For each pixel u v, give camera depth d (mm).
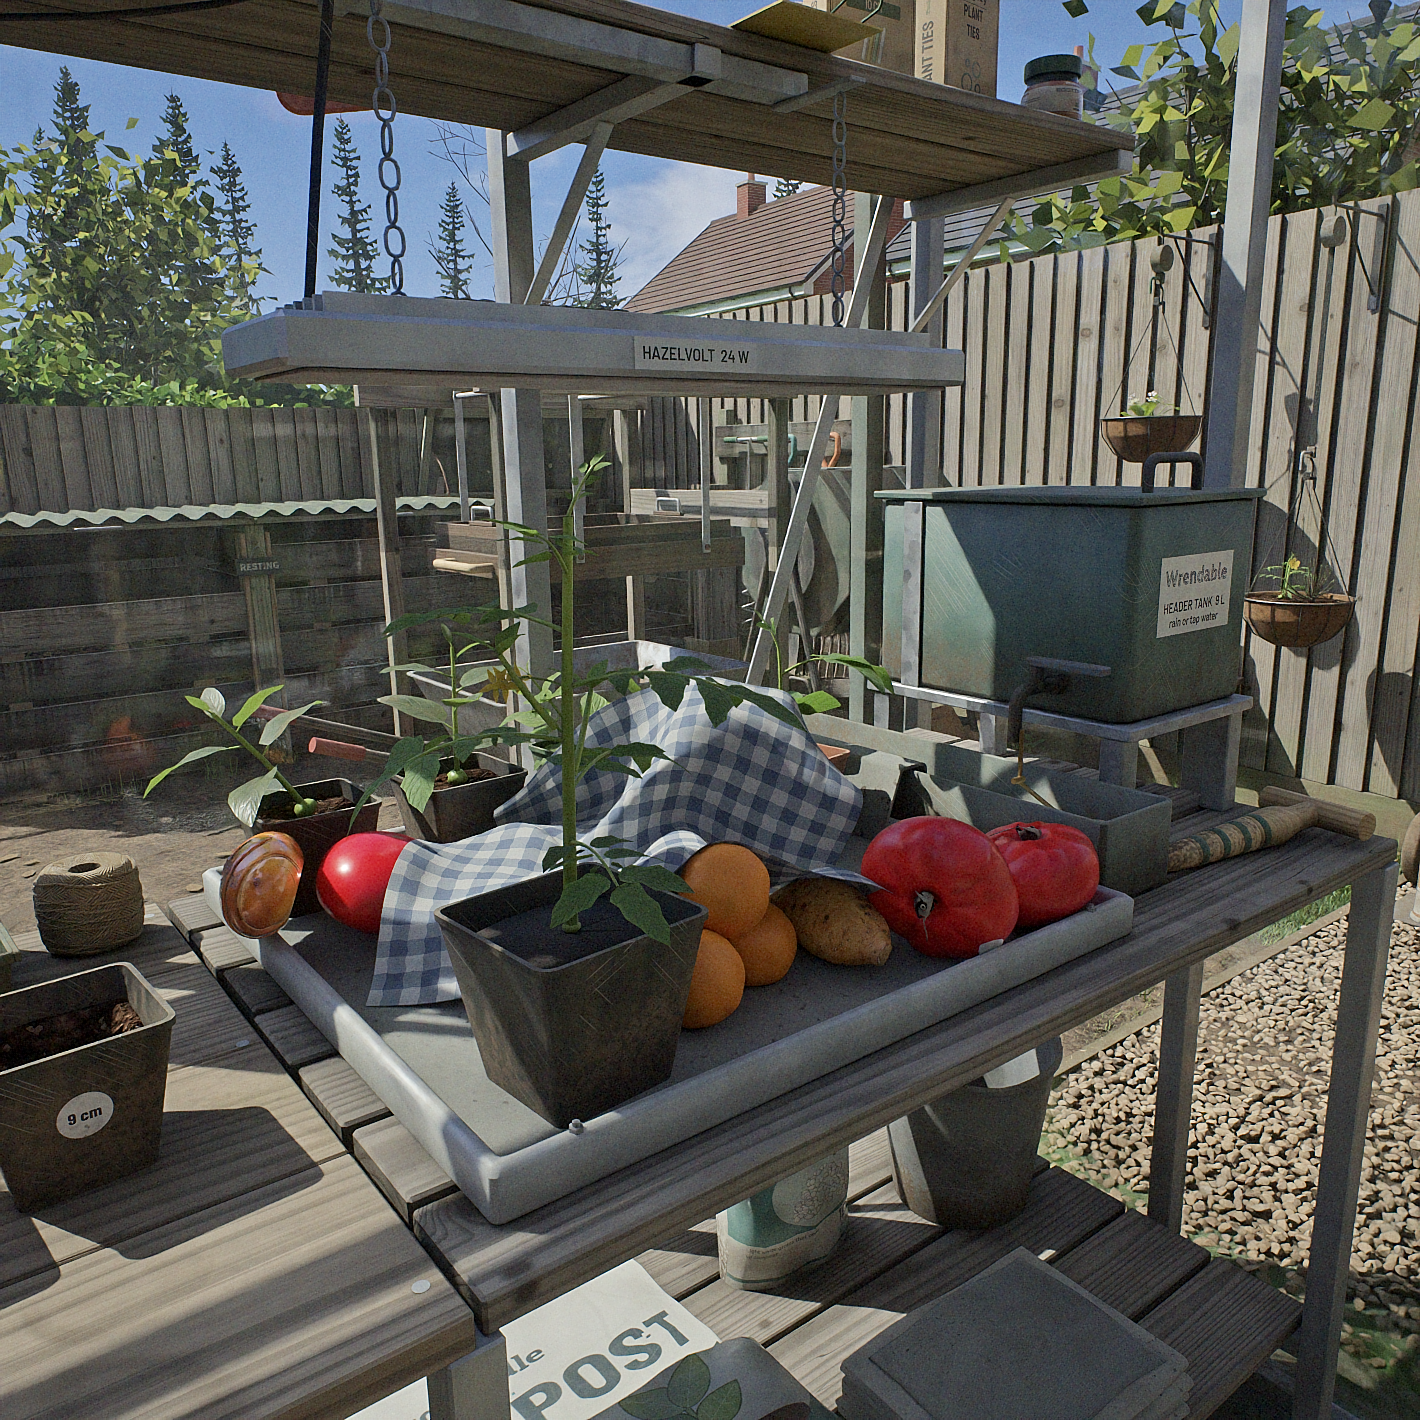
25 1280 506
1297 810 1027
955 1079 674
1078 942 799
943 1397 996
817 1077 654
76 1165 560
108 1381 450
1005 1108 1236
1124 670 985
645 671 570
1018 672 1071
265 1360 459
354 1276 505
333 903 796
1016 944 759
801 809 899
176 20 753
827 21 821
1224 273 1108
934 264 1399
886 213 1329
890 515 1170
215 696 878
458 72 864
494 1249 520
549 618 1150
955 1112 1243
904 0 1026
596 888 539
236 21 757
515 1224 537
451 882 813
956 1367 1028
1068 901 799
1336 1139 1090
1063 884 796
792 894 799
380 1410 1053
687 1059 662
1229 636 1074
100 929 832
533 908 671
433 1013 723
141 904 870
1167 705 1027
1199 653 1046
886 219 1330
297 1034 719
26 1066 527
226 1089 657
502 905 657
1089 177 1153
